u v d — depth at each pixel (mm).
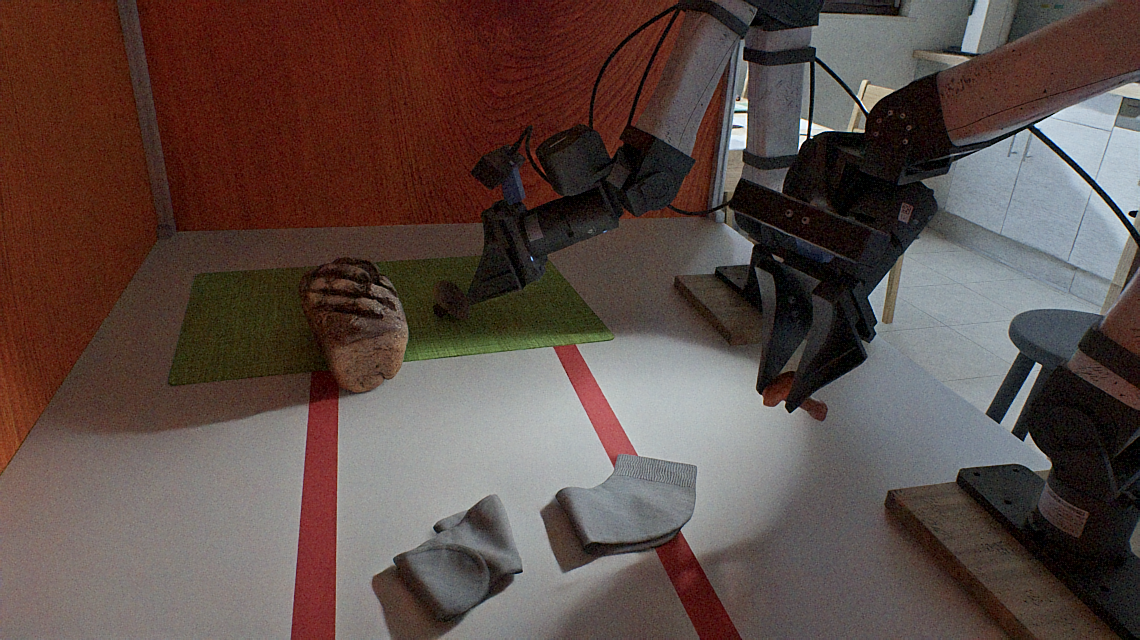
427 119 1254
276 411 771
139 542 594
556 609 554
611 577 586
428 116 1252
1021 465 700
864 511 673
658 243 1297
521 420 778
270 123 1199
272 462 694
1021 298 3478
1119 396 531
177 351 868
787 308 663
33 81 778
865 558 619
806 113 4228
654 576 589
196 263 1114
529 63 1256
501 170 853
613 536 617
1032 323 1547
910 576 603
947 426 809
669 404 821
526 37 1238
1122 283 1734
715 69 867
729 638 538
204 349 876
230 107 1176
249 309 978
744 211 614
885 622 558
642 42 1287
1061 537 585
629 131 915
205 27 1123
